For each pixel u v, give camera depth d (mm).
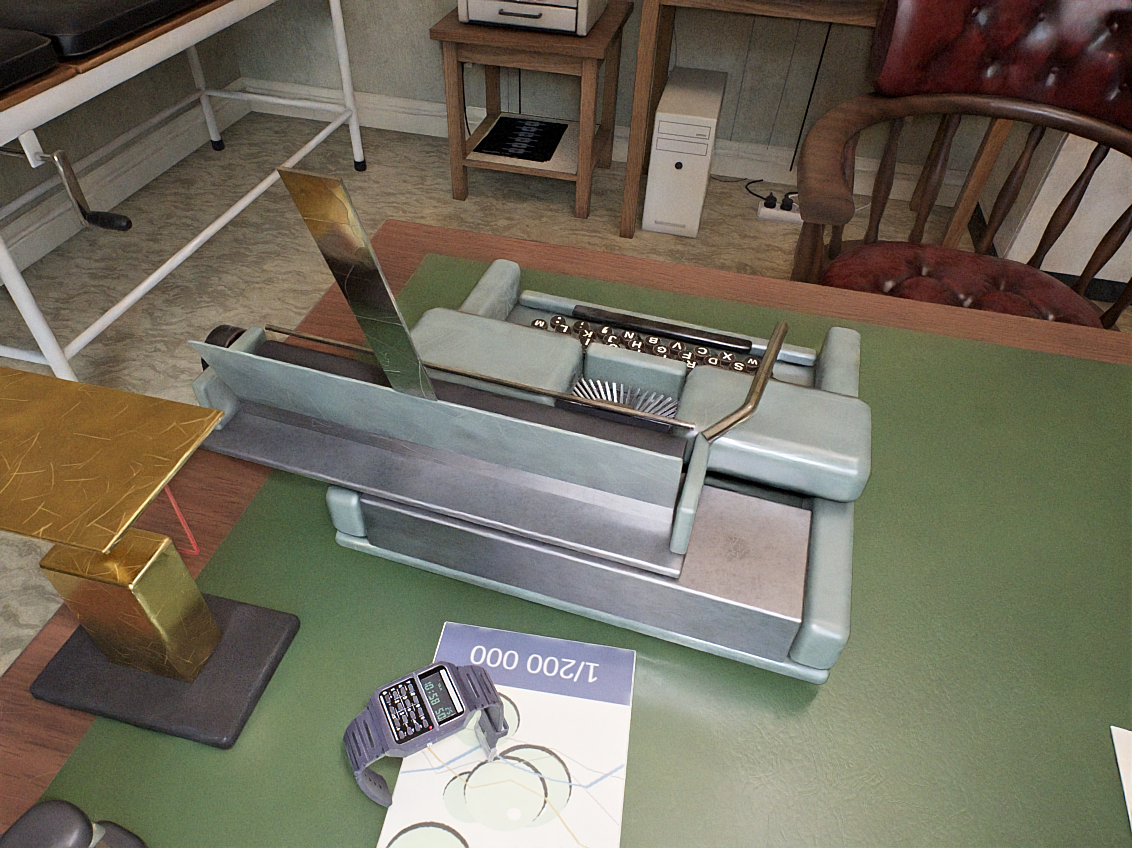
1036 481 559
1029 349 678
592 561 412
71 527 282
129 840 356
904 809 386
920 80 1240
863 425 454
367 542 471
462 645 437
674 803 384
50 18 1359
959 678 440
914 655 450
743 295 726
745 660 427
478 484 439
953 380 642
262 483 530
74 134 2176
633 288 726
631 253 2257
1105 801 392
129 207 2346
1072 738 416
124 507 289
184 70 2559
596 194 2524
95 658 418
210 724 393
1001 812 387
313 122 2867
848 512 451
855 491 438
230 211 1931
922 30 1173
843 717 420
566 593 436
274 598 462
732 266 2224
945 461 570
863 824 380
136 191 2422
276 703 414
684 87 2247
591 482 415
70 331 1885
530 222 2370
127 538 364
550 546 418
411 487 436
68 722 403
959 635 461
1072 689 438
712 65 2448
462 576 459
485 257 759
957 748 410
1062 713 427
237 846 362
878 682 437
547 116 2686
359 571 479
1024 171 1314
